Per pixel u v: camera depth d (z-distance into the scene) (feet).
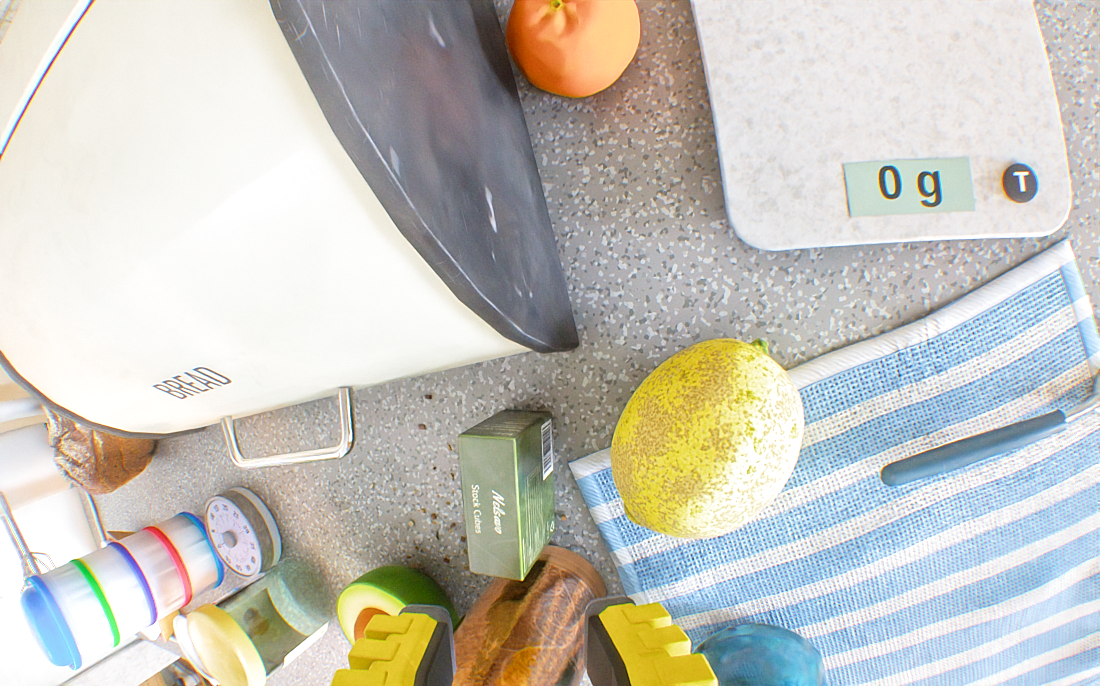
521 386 0.876
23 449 1.175
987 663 0.629
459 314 0.563
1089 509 0.532
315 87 0.329
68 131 0.415
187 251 0.480
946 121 0.502
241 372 0.698
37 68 0.401
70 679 1.569
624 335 0.793
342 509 1.102
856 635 0.726
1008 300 0.553
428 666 0.306
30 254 0.543
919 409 0.637
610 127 0.734
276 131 0.371
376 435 1.018
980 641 0.633
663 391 0.600
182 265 0.498
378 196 0.398
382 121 0.372
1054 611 0.571
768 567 0.768
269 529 1.182
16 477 1.128
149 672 1.919
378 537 1.076
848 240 0.592
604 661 0.324
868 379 0.659
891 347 0.638
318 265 0.482
